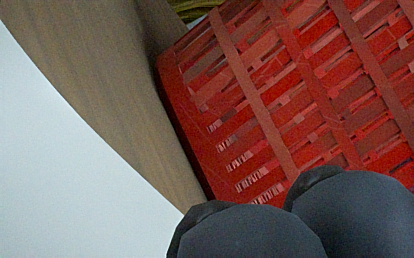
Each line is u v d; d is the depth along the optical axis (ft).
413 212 0.311
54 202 0.655
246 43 1.871
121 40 1.607
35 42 1.148
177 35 2.195
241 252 0.269
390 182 0.315
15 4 1.152
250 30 1.605
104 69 1.394
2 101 0.674
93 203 0.666
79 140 0.687
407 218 0.309
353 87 1.518
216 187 1.564
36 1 1.246
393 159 1.472
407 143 1.469
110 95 1.348
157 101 1.618
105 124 1.246
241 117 1.575
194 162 1.595
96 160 0.685
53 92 0.691
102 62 1.405
